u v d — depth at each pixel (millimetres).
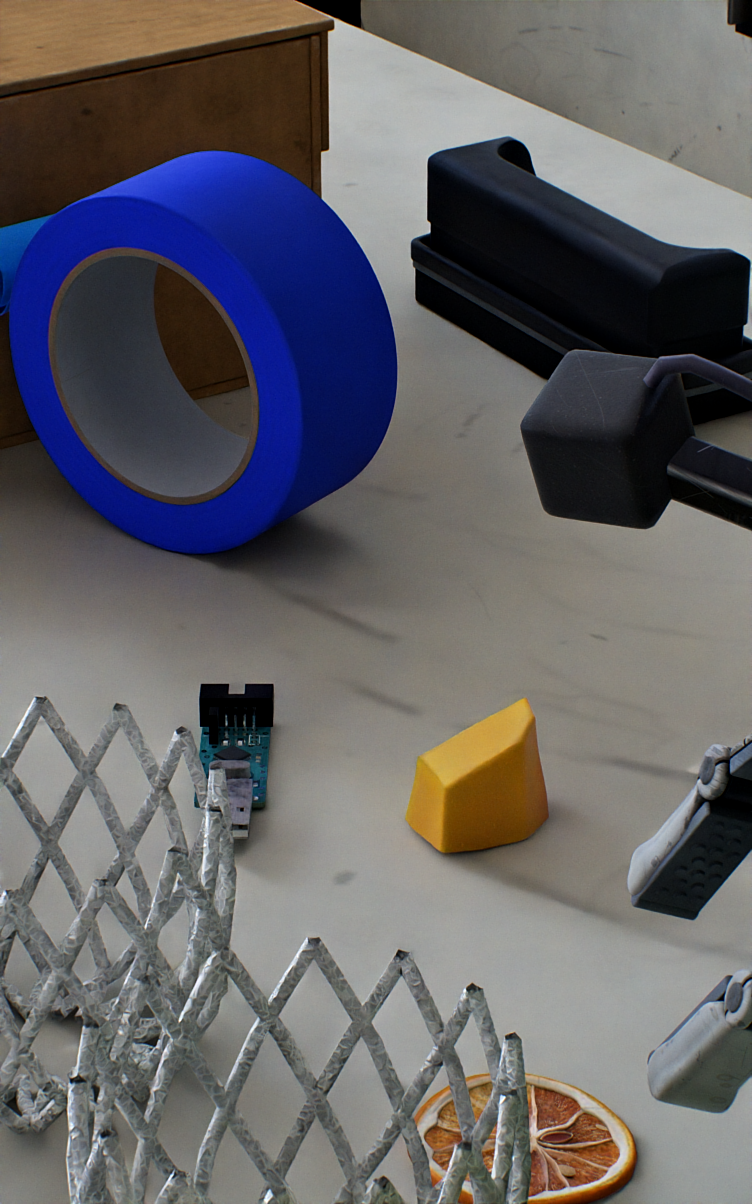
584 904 890
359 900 892
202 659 1010
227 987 815
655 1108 811
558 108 3186
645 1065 826
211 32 1138
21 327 1075
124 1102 735
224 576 1059
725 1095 724
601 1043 834
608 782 946
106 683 998
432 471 1126
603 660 1009
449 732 971
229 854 802
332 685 996
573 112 3169
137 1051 825
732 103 2979
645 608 1038
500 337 1210
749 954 869
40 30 1139
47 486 1117
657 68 3051
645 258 1139
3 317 1123
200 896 784
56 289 1060
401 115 1438
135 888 853
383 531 1086
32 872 857
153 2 1166
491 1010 847
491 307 1211
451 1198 674
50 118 1104
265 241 1022
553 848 915
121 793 941
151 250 1031
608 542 1079
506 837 915
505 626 1028
